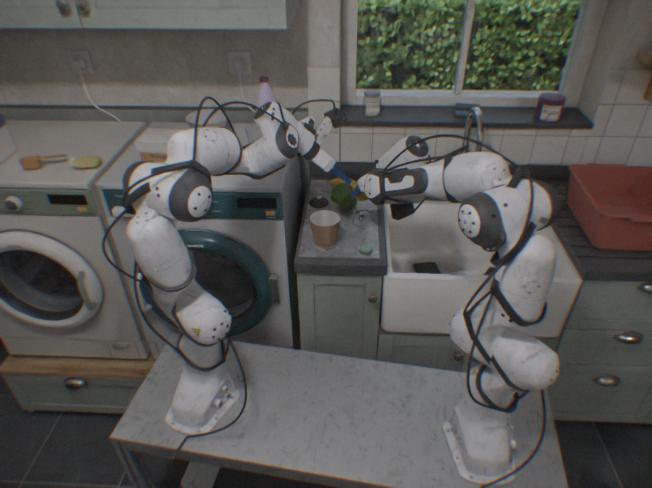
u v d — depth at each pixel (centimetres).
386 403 138.9
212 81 189.5
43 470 198.9
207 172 104.5
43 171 160.5
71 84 193.1
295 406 138.3
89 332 194.6
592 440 208.1
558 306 164.2
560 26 386.0
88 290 174.5
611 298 165.0
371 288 166.8
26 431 213.5
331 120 144.5
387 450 127.2
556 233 178.9
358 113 200.4
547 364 102.4
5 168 162.4
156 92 193.3
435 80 411.9
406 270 200.2
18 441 209.6
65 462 201.6
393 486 119.4
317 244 164.1
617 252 163.7
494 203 93.7
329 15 173.4
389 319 172.2
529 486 119.2
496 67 406.9
